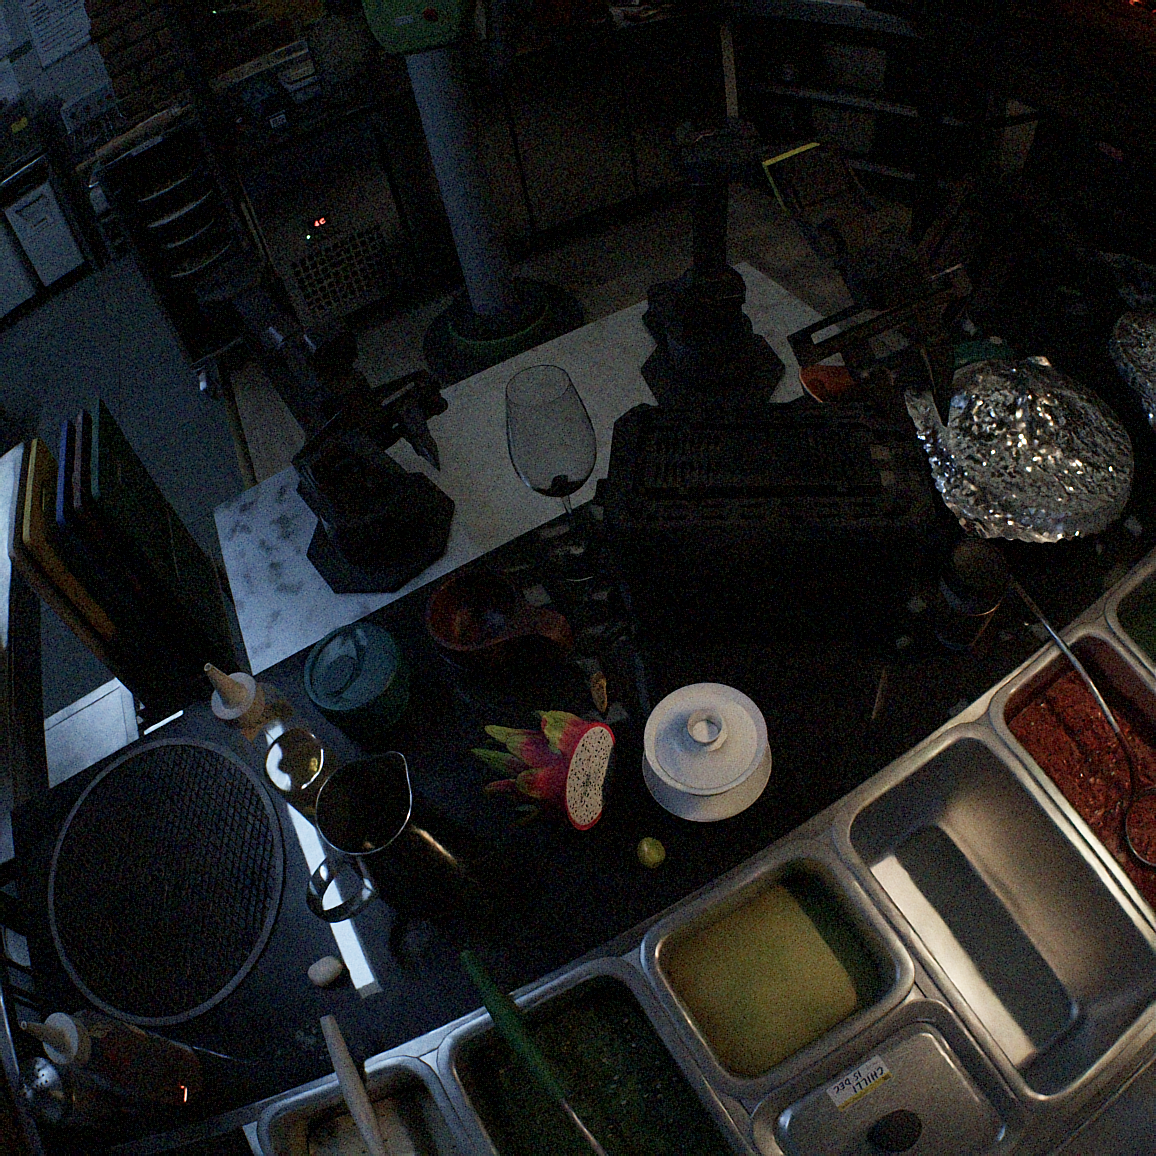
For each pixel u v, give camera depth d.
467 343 2.486
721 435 0.704
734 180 0.711
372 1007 0.599
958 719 0.651
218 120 1.977
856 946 0.583
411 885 0.610
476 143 2.061
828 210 2.932
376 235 2.570
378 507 1.011
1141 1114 0.331
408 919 0.647
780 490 0.664
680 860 0.652
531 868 0.665
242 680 0.618
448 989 0.605
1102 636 0.669
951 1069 0.471
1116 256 1.060
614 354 1.267
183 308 2.821
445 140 2.007
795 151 0.565
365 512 1.010
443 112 1.939
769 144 3.022
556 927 0.630
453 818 0.703
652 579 0.707
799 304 1.293
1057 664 0.677
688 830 0.667
